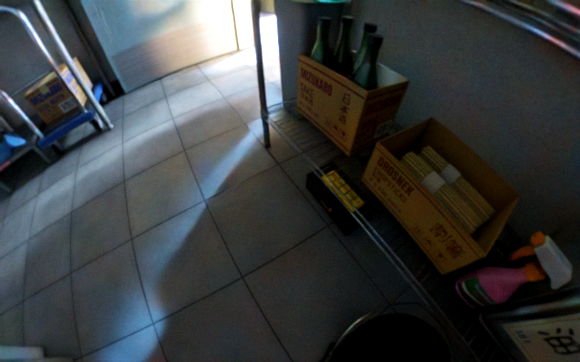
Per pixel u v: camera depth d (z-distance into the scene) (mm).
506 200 359
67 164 821
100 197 698
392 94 445
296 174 751
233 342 450
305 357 431
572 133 226
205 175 753
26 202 678
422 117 574
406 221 418
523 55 254
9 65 614
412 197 376
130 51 1024
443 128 453
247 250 594
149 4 895
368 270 555
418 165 449
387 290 519
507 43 270
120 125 978
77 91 808
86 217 643
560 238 231
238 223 643
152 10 933
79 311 447
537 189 334
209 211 667
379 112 474
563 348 146
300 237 617
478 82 374
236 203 684
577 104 199
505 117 352
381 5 475
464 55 370
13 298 420
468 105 426
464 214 373
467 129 459
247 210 669
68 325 416
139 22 936
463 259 305
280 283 540
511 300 254
